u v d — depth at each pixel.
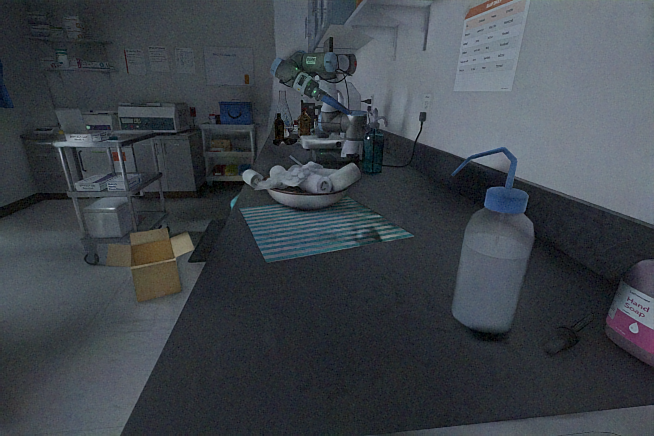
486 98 0.845
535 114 0.679
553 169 0.636
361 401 0.294
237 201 0.840
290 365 0.331
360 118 1.389
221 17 3.795
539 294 0.462
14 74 3.354
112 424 1.213
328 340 0.367
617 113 0.510
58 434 1.174
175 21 3.755
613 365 0.340
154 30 3.761
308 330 0.382
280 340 0.365
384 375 0.322
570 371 0.331
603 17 0.528
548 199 0.616
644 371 0.333
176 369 0.324
